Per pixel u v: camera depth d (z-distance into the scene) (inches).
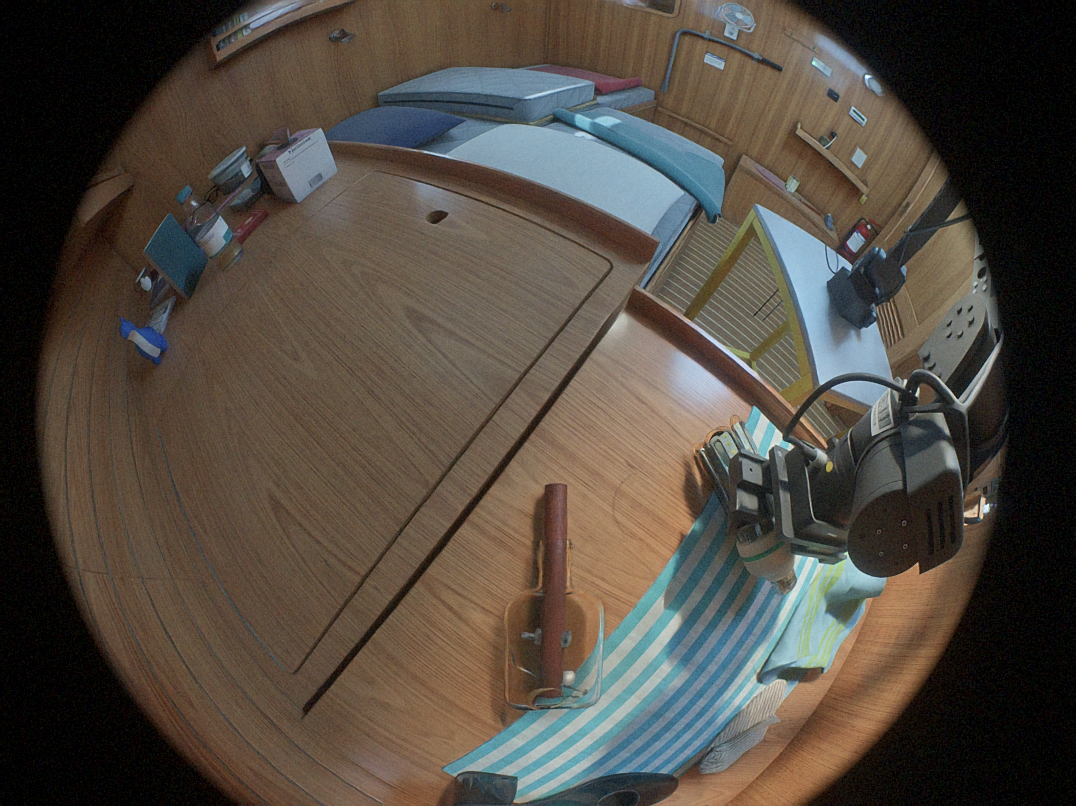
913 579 4.50
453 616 8.70
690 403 11.07
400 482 10.87
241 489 10.42
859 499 3.16
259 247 15.58
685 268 51.63
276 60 12.54
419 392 11.96
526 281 13.67
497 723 7.23
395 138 24.48
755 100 31.17
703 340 11.13
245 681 5.83
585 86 31.16
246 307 13.72
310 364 12.38
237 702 4.32
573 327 12.91
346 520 10.33
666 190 21.07
